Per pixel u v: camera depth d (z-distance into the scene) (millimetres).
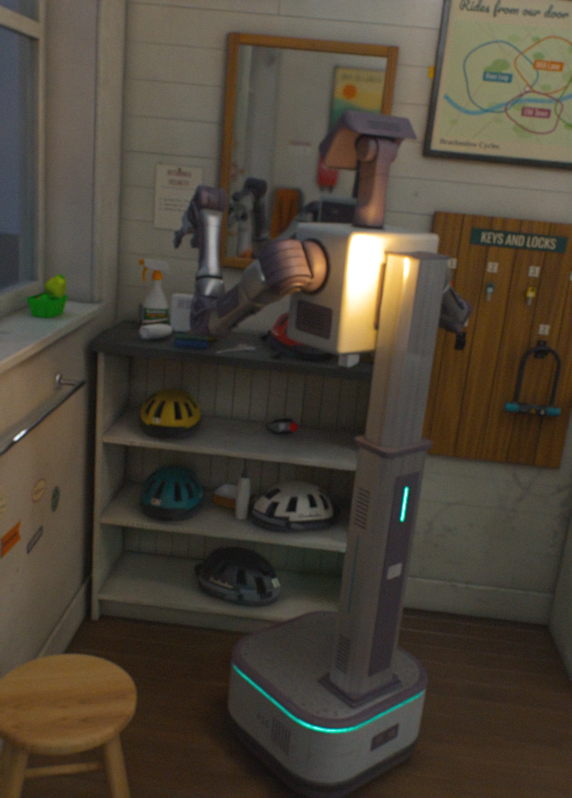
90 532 2762
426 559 2955
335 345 1816
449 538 2924
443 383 2741
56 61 2282
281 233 2650
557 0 2388
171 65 2542
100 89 2295
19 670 1731
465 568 2952
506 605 2965
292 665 2156
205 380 2802
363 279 1790
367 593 1948
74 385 2236
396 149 1839
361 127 1776
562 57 2431
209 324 1999
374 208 1847
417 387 1849
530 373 2707
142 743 2204
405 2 2436
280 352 2492
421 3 2434
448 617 2967
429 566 2962
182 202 2657
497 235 2586
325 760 1977
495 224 2579
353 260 1755
